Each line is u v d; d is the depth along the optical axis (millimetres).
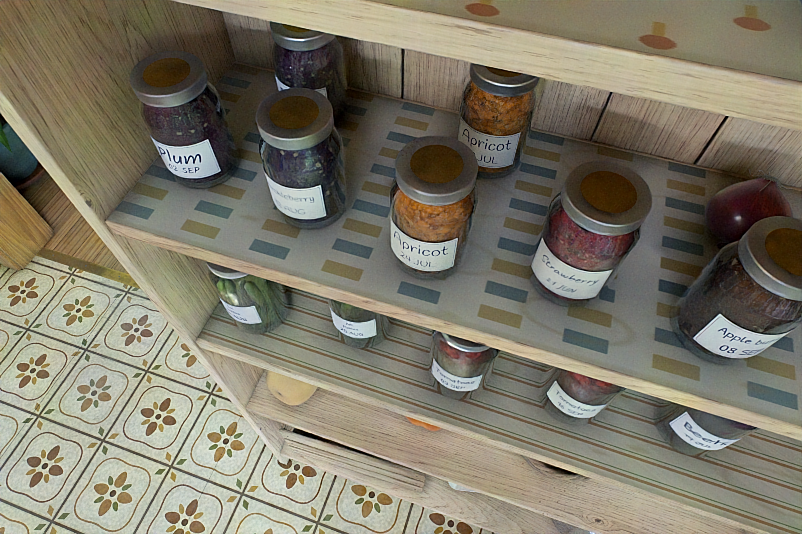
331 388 780
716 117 555
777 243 392
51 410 1587
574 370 488
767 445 729
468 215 461
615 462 716
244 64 705
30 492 1461
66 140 487
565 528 1244
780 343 484
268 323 814
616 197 416
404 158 439
